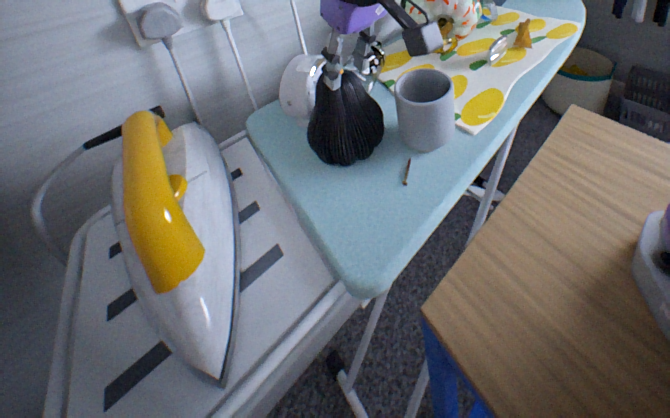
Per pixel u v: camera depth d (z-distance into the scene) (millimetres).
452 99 360
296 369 718
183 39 433
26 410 366
